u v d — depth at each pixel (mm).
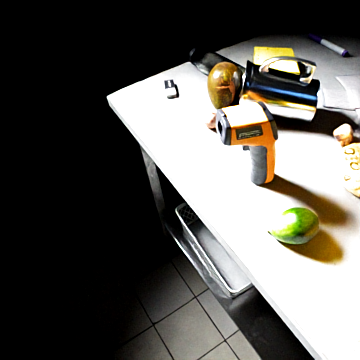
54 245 1311
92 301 1131
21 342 1037
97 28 2188
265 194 440
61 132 1839
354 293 268
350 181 408
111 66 2334
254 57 680
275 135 355
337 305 307
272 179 446
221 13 2854
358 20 2612
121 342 1021
